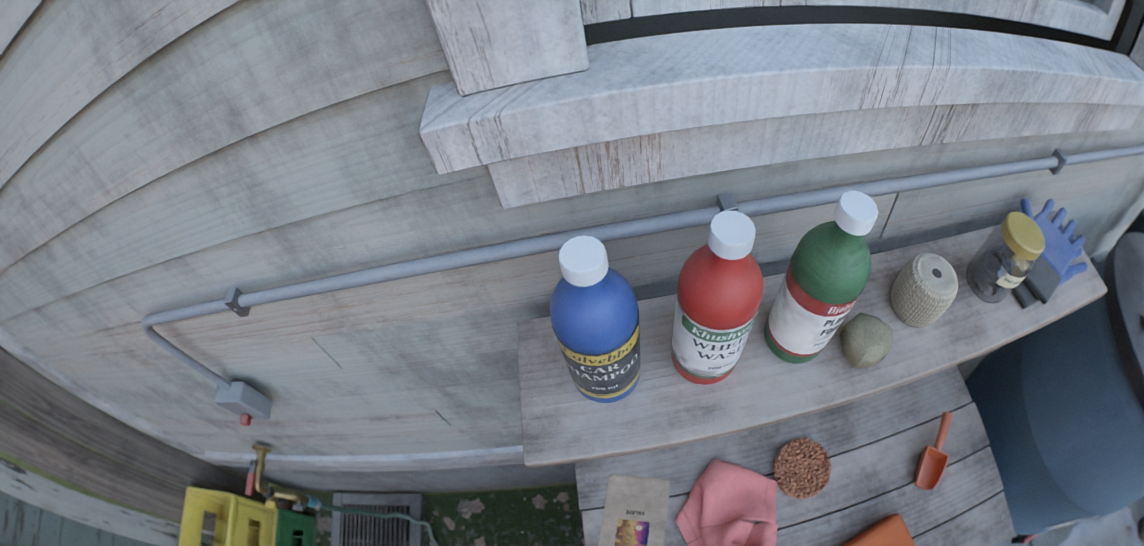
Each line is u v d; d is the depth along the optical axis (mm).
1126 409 343
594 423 455
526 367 507
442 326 634
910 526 639
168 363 690
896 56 282
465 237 482
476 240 487
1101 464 386
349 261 494
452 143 313
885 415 794
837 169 444
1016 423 638
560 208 463
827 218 516
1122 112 315
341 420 944
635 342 384
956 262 474
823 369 439
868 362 407
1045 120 347
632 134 322
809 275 345
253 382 764
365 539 1523
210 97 302
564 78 311
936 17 730
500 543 1502
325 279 469
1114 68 252
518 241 454
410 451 1157
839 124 365
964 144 417
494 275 546
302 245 469
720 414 436
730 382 454
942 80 280
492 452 1147
